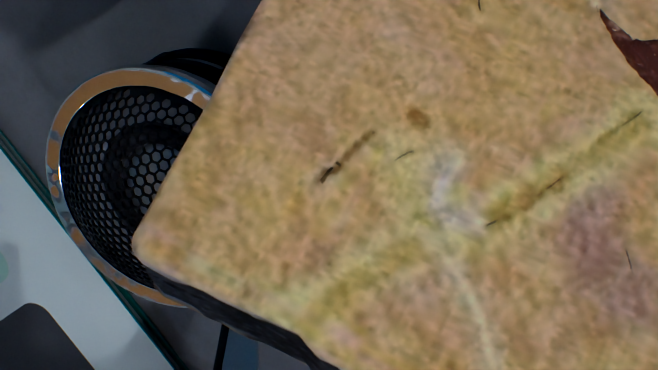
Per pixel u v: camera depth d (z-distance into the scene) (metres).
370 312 0.135
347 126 0.146
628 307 0.134
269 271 0.137
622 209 0.140
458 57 0.150
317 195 0.141
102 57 0.302
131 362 0.344
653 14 0.153
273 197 0.141
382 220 0.140
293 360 0.324
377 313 0.134
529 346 0.133
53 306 0.346
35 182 0.331
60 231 0.330
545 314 0.134
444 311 0.135
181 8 0.285
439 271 0.137
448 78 0.149
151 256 0.138
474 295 0.135
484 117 0.146
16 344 0.361
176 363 0.342
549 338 0.133
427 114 0.146
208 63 0.277
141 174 0.256
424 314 0.134
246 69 0.150
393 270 0.137
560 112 0.146
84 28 0.300
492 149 0.144
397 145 0.144
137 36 0.294
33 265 0.341
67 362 0.355
